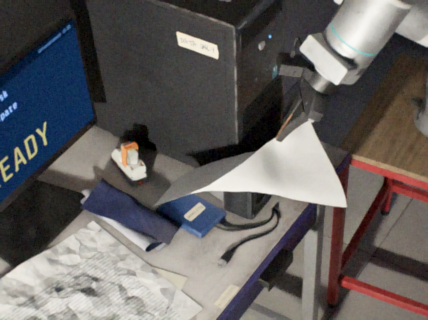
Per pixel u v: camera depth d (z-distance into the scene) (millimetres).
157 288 1862
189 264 1904
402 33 1825
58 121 1939
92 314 1823
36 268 1903
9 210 2007
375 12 1678
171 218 1977
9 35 1994
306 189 1936
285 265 2048
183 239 1951
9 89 1790
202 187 1903
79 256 1928
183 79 1934
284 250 2068
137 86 2025
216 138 1988
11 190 1882
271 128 2075
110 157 2128
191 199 2009
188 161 2083
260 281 2019
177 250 1931
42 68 1849
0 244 1941
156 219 1955
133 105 2071
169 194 1936
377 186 3105
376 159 2334
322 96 1802
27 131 1869
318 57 1741
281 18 1927
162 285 1867
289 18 3113
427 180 2289
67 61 1905
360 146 2368
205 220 1966
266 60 1937
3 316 1827
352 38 1714
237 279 1873
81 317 1819
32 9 2026
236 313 2008
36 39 1815
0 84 1765
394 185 2919
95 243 1950
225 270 1890
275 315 2577
